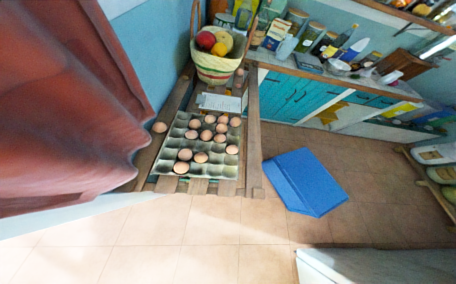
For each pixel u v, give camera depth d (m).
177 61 0.607
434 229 1.420
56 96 0.122
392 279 0.690
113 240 0.872
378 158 1.841
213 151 0.471
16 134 0.096
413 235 1.333
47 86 0.113
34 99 0.111
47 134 0.120
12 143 0.093
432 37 1.003
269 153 1.503
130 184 0.365
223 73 0.604
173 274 0.846
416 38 1.106
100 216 0.921
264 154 1.481
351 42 1.163
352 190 1.469
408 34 1.083
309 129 1.864
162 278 0.827
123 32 0.265
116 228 0.906
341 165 1.630
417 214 1.478
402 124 1.705
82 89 0.133
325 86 1.122
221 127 0.491
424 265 0.862
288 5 0.958
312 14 0.998
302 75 0.984
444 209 1.598
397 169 1.802
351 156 1.751
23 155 0.099
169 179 0.405
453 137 1.759
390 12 0.784
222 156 0.462
